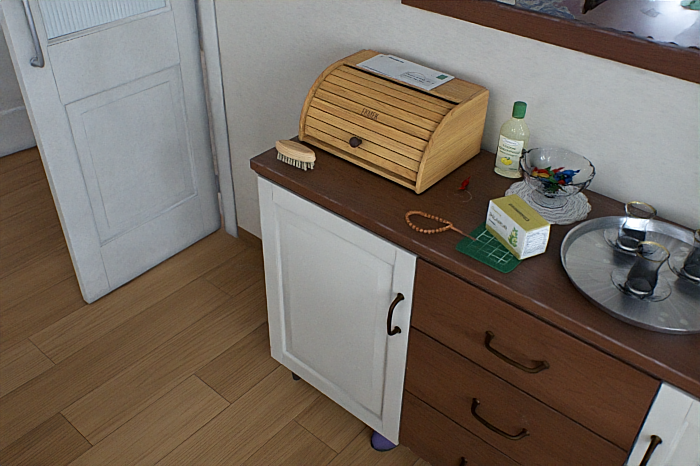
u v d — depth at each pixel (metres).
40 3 1.904
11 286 2.555
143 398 2.127
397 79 1.652
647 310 1.242
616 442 1.301
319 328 1.849
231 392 2.154
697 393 1.116
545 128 1.625
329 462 1.948
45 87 1.999
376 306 1.626
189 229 2.733
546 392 1.368
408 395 1.705
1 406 2.091
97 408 2.091
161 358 2.268
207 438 2.008
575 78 1.516
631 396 1.225
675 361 1.143
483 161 1.695
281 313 1.956
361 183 1.597
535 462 1.491
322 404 2.121
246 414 2.083
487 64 1.652
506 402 1.464
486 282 1.325
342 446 1.994
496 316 1.365
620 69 1.438
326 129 1.690
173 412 2.084
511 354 1.386
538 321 1.295
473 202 1.539
